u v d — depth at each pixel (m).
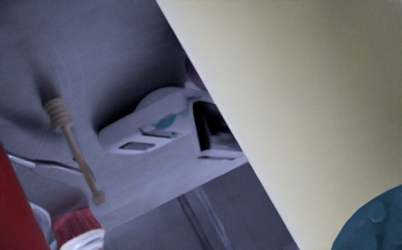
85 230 0.935
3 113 0.629
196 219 3.303
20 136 0.685
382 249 0.088
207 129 0.693
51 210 0.908
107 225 1.091
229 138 0.730
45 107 0.651
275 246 3.343
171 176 1.035
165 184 1.055
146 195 1.056
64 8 0.536
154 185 1.033
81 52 0.604
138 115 0.731
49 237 1.000
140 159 0.908
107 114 0.739
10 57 0.558
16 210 0.379
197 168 1.065
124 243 3.328
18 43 0.546
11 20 0.516
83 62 0.621
